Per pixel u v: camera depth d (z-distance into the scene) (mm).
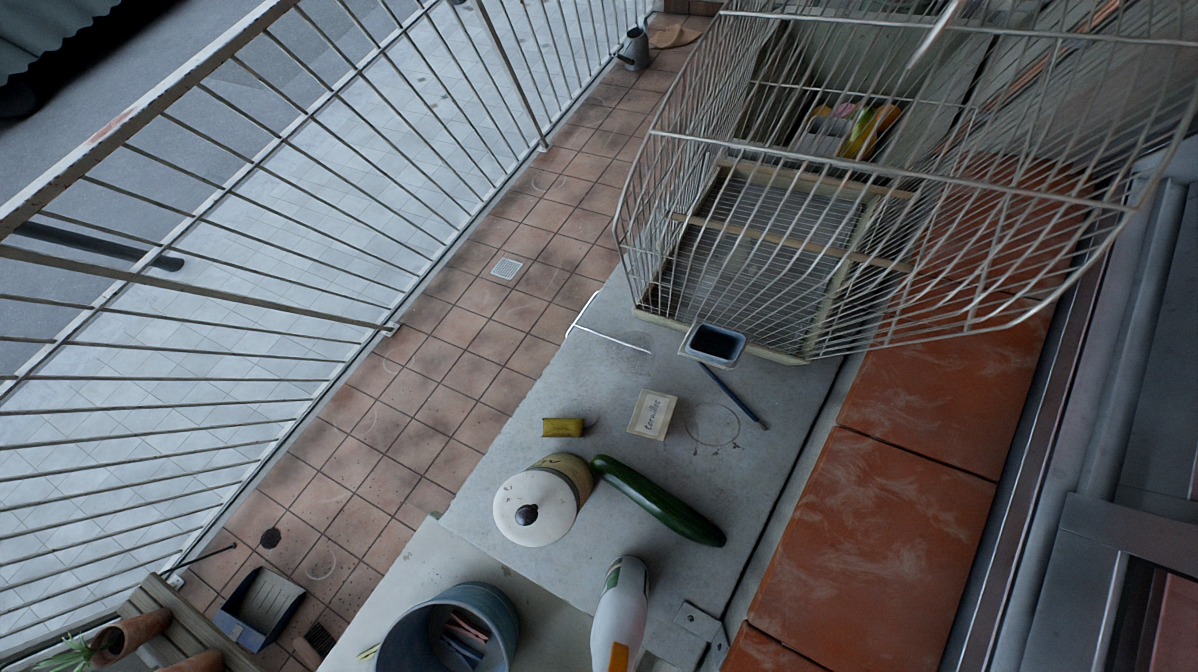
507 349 1431
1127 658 220
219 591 1254
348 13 862
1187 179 359
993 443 315
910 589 288
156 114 683
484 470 486
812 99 891
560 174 1730
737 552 411
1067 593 254
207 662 949
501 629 458
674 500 416
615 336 528
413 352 1488
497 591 522
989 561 282
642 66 1903
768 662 288
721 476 441
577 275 1508
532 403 510
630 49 1800
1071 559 262
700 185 604
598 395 500
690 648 386
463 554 556
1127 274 342
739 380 480
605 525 440
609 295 554
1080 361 315
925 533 300
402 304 1598
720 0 1895
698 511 431
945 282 376
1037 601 269
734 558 409
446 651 511
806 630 291
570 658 490
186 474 1107
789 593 303
